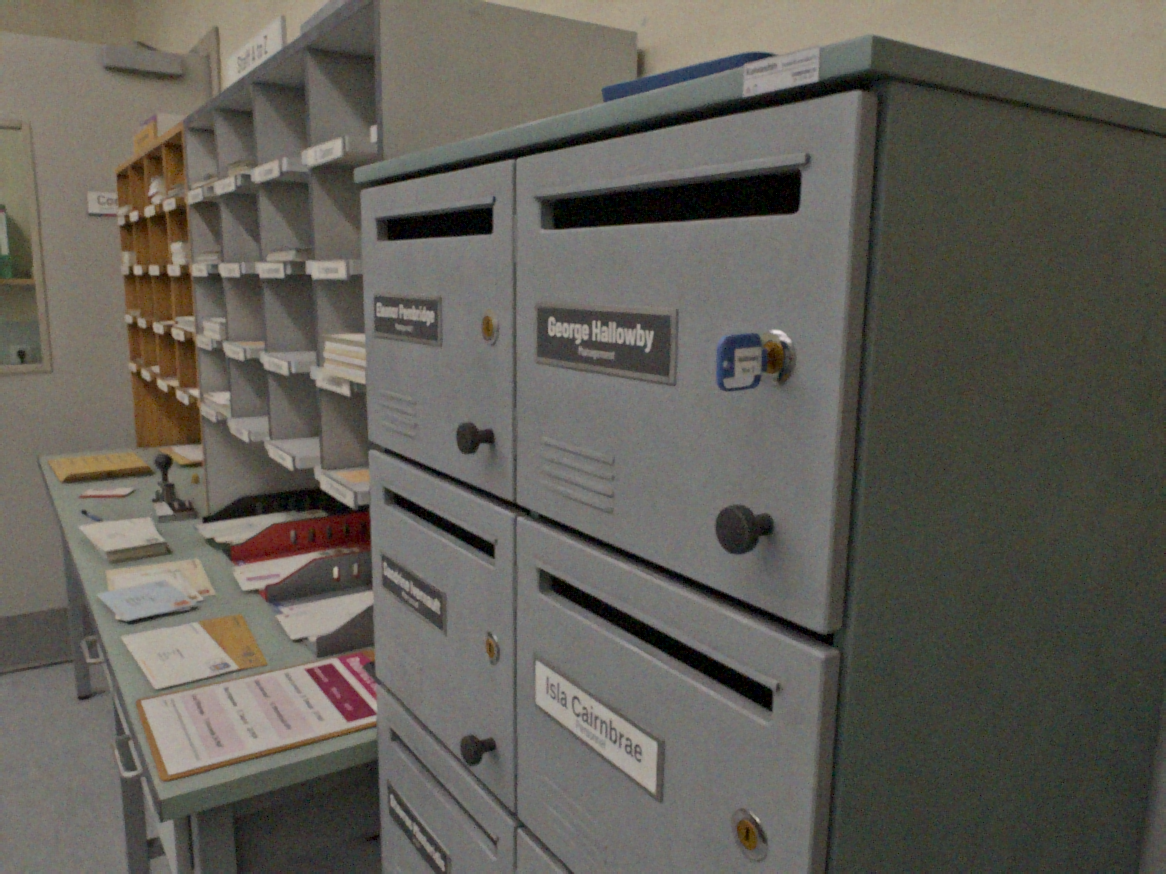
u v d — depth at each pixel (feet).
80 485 7.693
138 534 5.945
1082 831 2.105
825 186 1.385
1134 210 1.787
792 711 1.547
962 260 1.496
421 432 2.760
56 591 9.971
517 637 2.361
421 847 3.069
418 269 2.670
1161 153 1.812
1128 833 2.258
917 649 1.602
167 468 7.093
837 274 1.382
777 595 1.552
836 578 1.463
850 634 1.492
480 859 2.686
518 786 2.434
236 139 5.347
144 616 4.706
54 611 9.988
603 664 2.029
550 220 2.103
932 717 1.664
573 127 1.912
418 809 3.076
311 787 3.561
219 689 3.933
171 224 6.824
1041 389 1.696
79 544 6.031
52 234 9.408
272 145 4.635
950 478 1.575
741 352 1.450
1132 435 1.931
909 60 1.327
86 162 9.463
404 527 2.946
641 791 1.949
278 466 6.652
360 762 3.537
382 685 3.316
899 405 1.462
